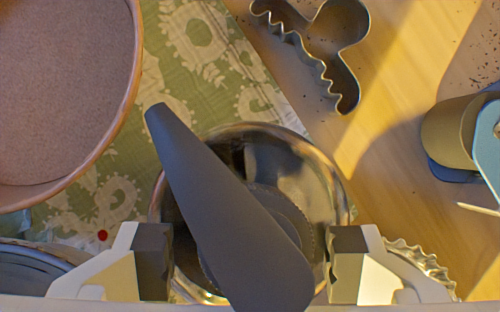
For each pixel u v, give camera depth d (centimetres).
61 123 26.6
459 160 24.4
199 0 27.8
